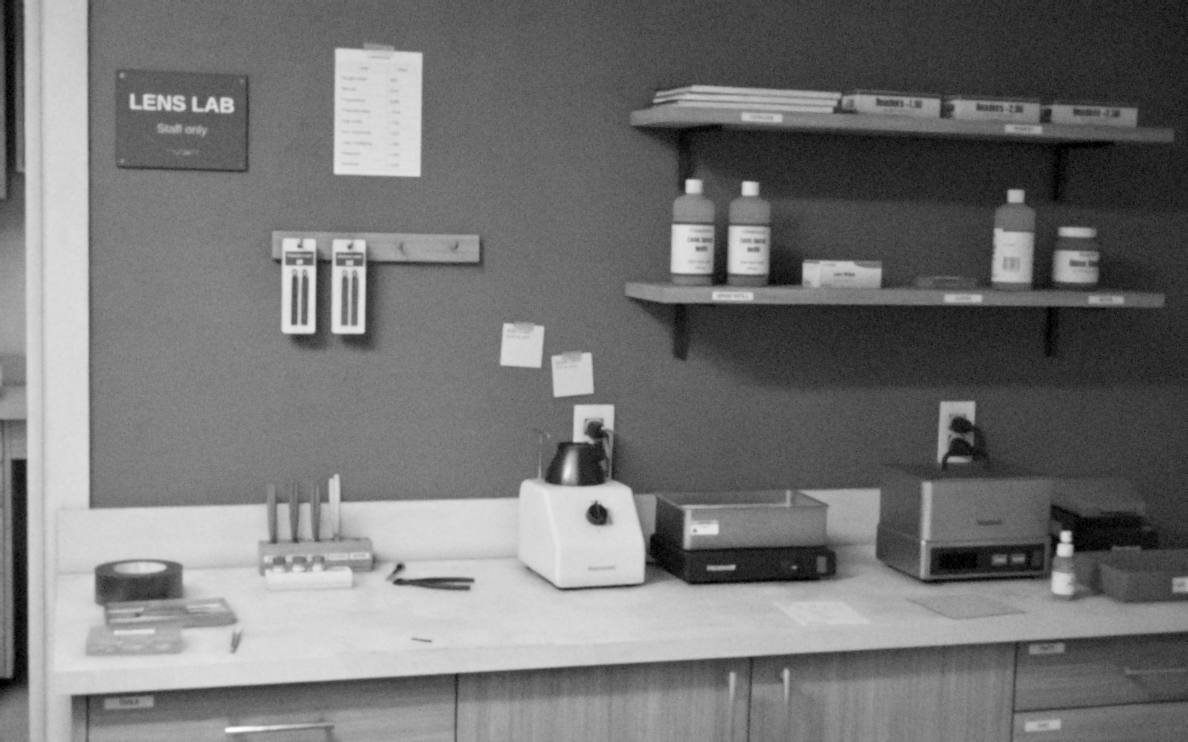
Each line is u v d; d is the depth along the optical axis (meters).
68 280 2.632
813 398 3.039
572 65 2.847
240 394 2.740
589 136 2.868
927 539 2.737
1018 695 2.563
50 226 2.619
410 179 2.786
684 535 2.711
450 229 2.814
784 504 2.899
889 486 2.841
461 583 2.669
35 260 2.665
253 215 2.717
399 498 2.834
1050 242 3.149
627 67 2.875
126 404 2.689
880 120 2.804
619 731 2.377
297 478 2.780
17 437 4.918
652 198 2.912
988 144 3.091
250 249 2.721
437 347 2.827
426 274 2.809
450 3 2.776
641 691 2.381
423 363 2.823
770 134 2.964
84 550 2.671
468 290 2.833
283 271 2.713
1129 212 3.192
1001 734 2.561
